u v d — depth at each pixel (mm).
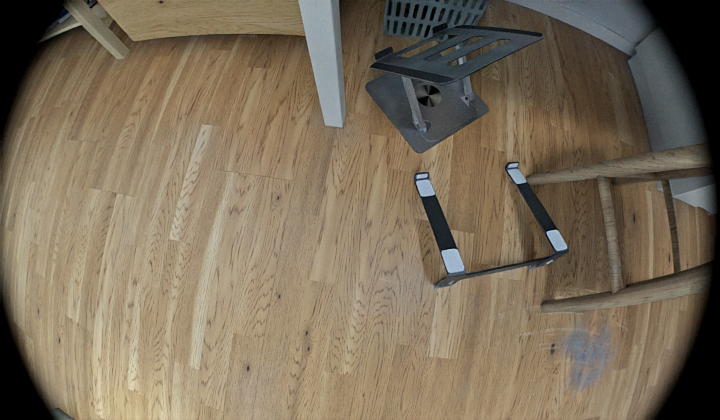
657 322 517
